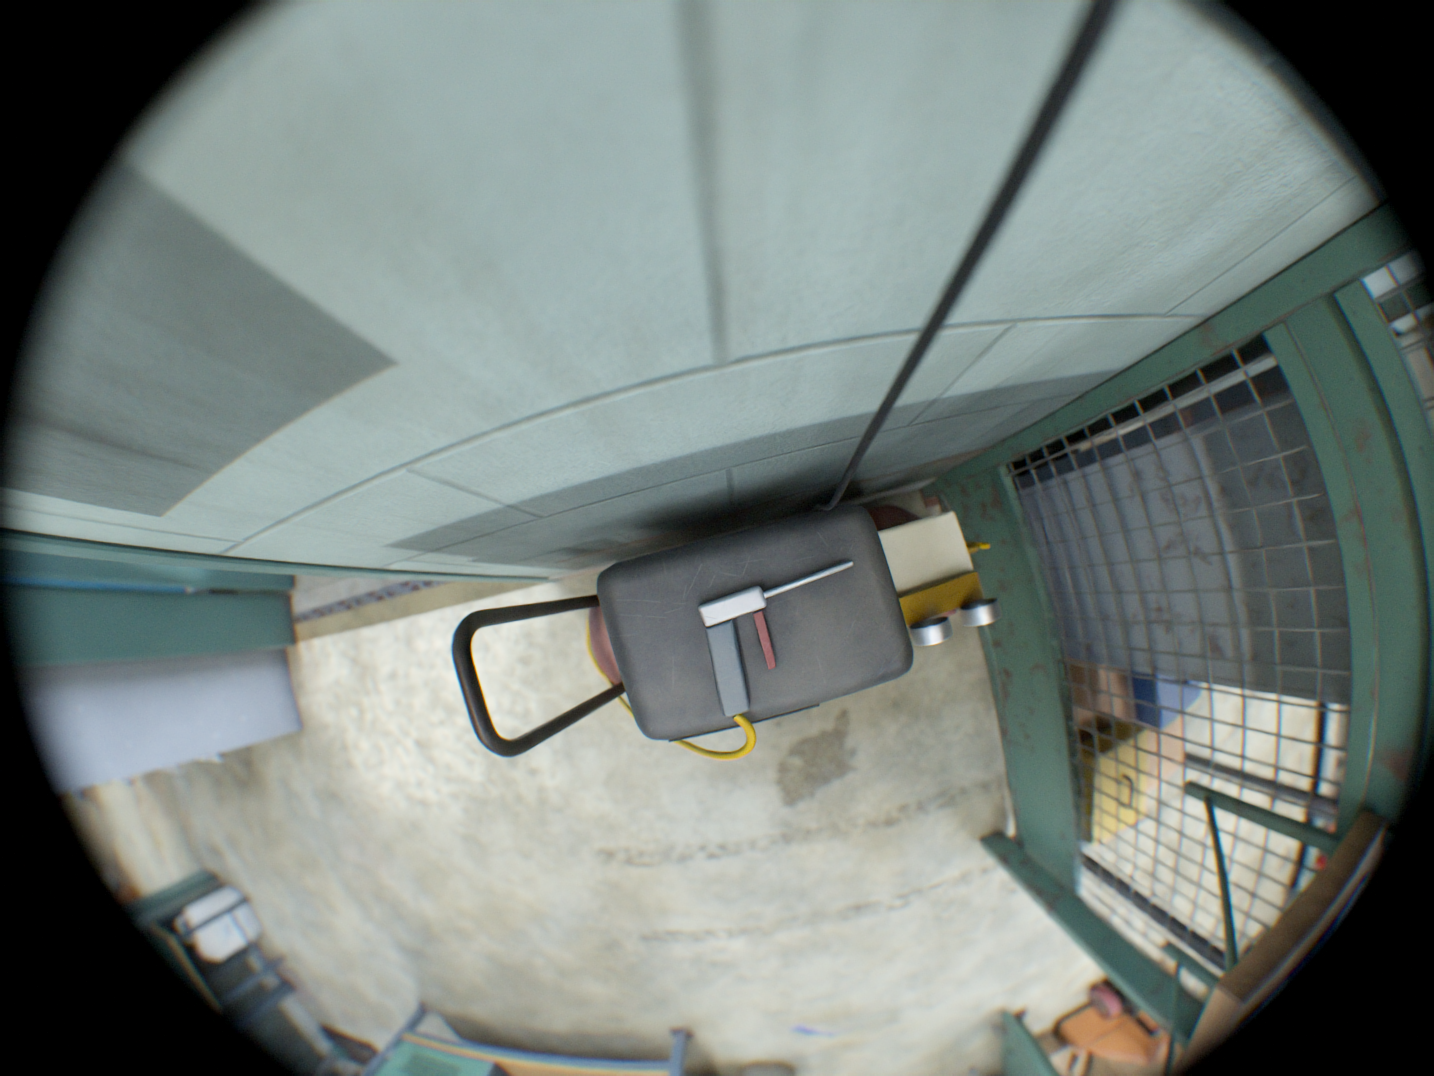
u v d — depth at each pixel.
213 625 0.637
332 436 0.142
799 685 0.387
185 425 0.081
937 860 0.834
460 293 0.104
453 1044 0.507
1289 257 0.115
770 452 0.387
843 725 0.915
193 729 0.495
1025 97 0.063
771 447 0.372
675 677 0.389
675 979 0.758
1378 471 0.101
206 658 0.618
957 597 0.507
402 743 0.894
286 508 0.181
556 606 0.519
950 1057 0.615
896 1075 0.606
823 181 0.098
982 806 0.861
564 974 0.751
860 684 0.391
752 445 0.353
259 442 0.118
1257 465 0.268
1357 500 0.124
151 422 0.068
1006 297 0.182
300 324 0.081
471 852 0.836
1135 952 0.285
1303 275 0.115
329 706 0.905
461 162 0.062
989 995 0.695
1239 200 0.081
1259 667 0.278
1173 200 0.094
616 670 0.610
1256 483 0.274
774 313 0.169
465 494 0.272
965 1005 0.691
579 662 0.945
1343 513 0.137
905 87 0.064
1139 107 0.055
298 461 0.146
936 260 0.146
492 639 0.953
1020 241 0.134
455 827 0.851
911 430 0.432
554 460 0.266
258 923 0.650
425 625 0.958
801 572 0.406
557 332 0.142
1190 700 0.655
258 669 0.795
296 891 0.736
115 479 0.071
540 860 0.841
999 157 0.088
